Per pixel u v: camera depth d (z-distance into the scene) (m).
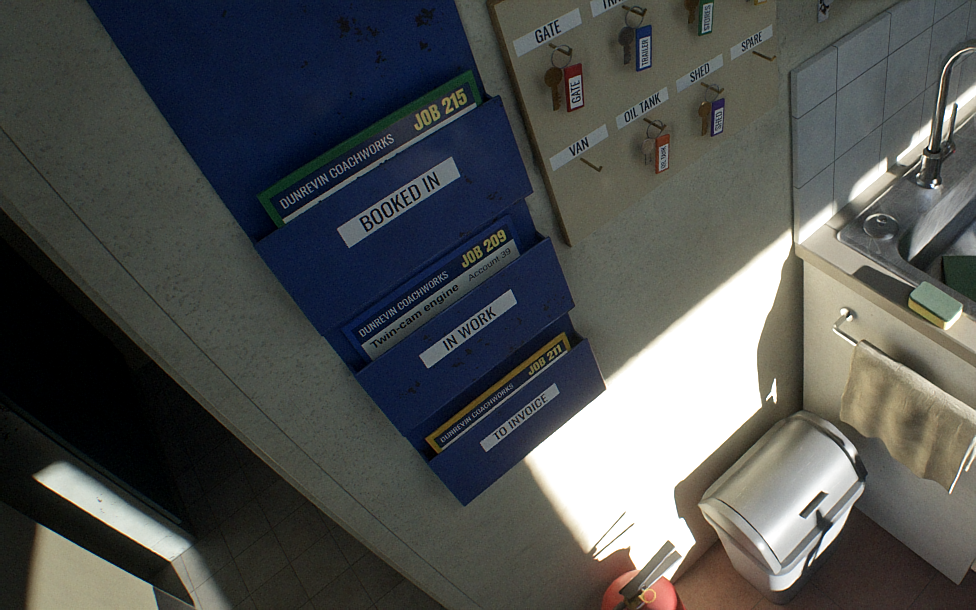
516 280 0.822
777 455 1.520
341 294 0.652
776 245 1.320
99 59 0.434
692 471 1.542
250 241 0.593
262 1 0.501
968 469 1.384
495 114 0.688
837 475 1.515
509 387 0.908
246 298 0.614
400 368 0.752
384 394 0.751
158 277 0.540
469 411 0.872
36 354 1.626
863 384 1.352
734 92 0.984
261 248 0.567
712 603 1.766
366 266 0.659
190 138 0.508
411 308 0.760
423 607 1.787
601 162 0.863
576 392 1.018
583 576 1.412
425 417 0.816
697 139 0.976
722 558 1.847
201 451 2.150
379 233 0.653
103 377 1.996
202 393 0.619
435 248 0.713
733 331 1.362
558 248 0.905
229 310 0.606
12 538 1.202
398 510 0.910
